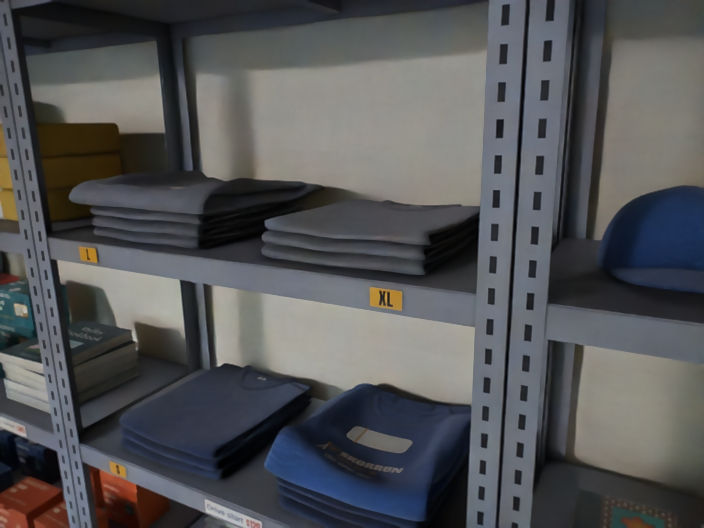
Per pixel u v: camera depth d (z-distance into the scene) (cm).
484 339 65.2
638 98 87.8
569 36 88.4
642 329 56.9
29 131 97.6
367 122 111.2
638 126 88.7
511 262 62.0
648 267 67.1
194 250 89.8
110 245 94.8
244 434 106.3
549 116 56.3
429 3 97.5
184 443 103.1
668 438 97.3
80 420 117.0
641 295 63.4
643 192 90.5
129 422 110.4
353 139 113.5
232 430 106.9
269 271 78.9
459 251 86.3
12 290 152.1
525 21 55.6
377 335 121.6
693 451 95.8
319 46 112.4
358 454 94.3
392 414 109.7
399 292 69.2
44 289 106.3
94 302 167.8
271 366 138.8
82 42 141.3
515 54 56.5
